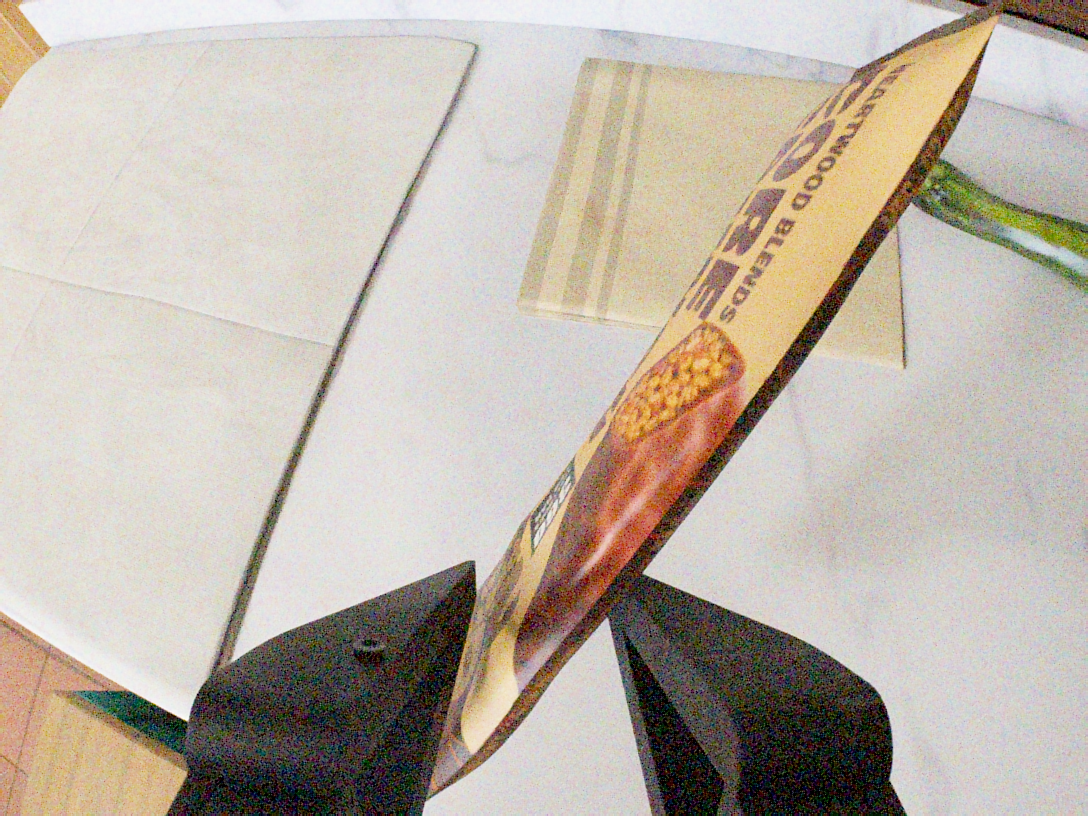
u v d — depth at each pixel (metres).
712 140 0.355
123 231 0.387
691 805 0.090
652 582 0.120
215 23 0.474
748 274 0.100
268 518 0.299
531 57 0.406
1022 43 0.305
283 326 0.338
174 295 0.358
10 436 0.336
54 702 0.277
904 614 0.251
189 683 0.269
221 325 0.344
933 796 0.219
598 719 0.252
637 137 0.362
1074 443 0.267
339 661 0.079
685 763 0.097
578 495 0.118
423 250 0.352
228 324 0.343
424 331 0.332
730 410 0.095
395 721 0.104
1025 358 0.287
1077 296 0.296
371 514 0.298
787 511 0.276
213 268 0.361
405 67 0.406
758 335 0.093
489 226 0.353
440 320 0.333
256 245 0.363
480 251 0.347
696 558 0.273
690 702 0.079
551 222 0.342
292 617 0.283
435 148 0.382
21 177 0.436
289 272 0.351
